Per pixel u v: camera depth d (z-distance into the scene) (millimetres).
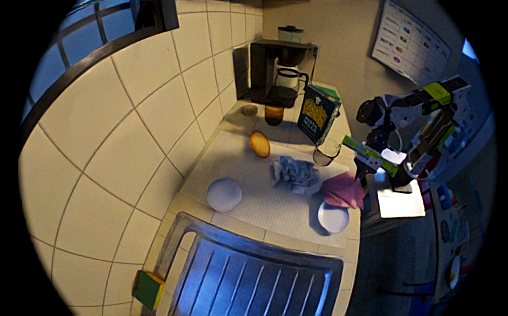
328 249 301
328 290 231
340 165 459
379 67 602
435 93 130
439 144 188
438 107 134
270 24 647
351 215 352
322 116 425
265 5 538
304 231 335
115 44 114
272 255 299
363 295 670
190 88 344
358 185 340
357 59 641
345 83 816
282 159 420
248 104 626
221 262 289
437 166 1516
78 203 97
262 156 453
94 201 133
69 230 66
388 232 1009
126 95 169
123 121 181
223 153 486
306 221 351
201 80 377
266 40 496
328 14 481
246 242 318
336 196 366
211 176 431
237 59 546
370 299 619
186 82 320
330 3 414
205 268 274
